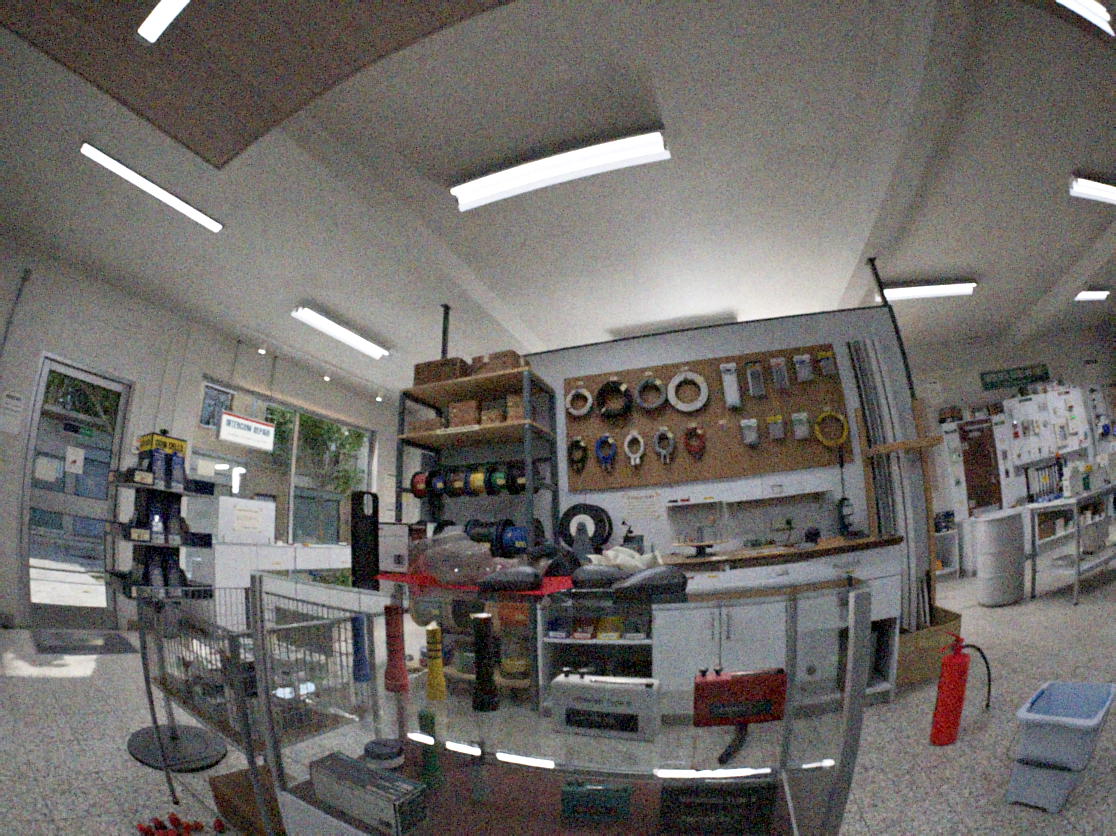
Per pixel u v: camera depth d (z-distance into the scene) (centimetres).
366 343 419.3
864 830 65.5
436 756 76.0
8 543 154.2
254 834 71.2
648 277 332.6
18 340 176.7
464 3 80.8
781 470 241.4
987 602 206.3
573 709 60.5
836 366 240.0
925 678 147.8
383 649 338.0
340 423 555.3
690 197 240.4
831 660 161.6
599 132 194.9
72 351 227.8
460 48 144.0
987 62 84.9
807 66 136.0
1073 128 78.1
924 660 151.3
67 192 151.3
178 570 134.9
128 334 281.6
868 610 37.2
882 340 232.0
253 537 348.9
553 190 238.9
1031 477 294.7
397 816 53.8
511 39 141.2
